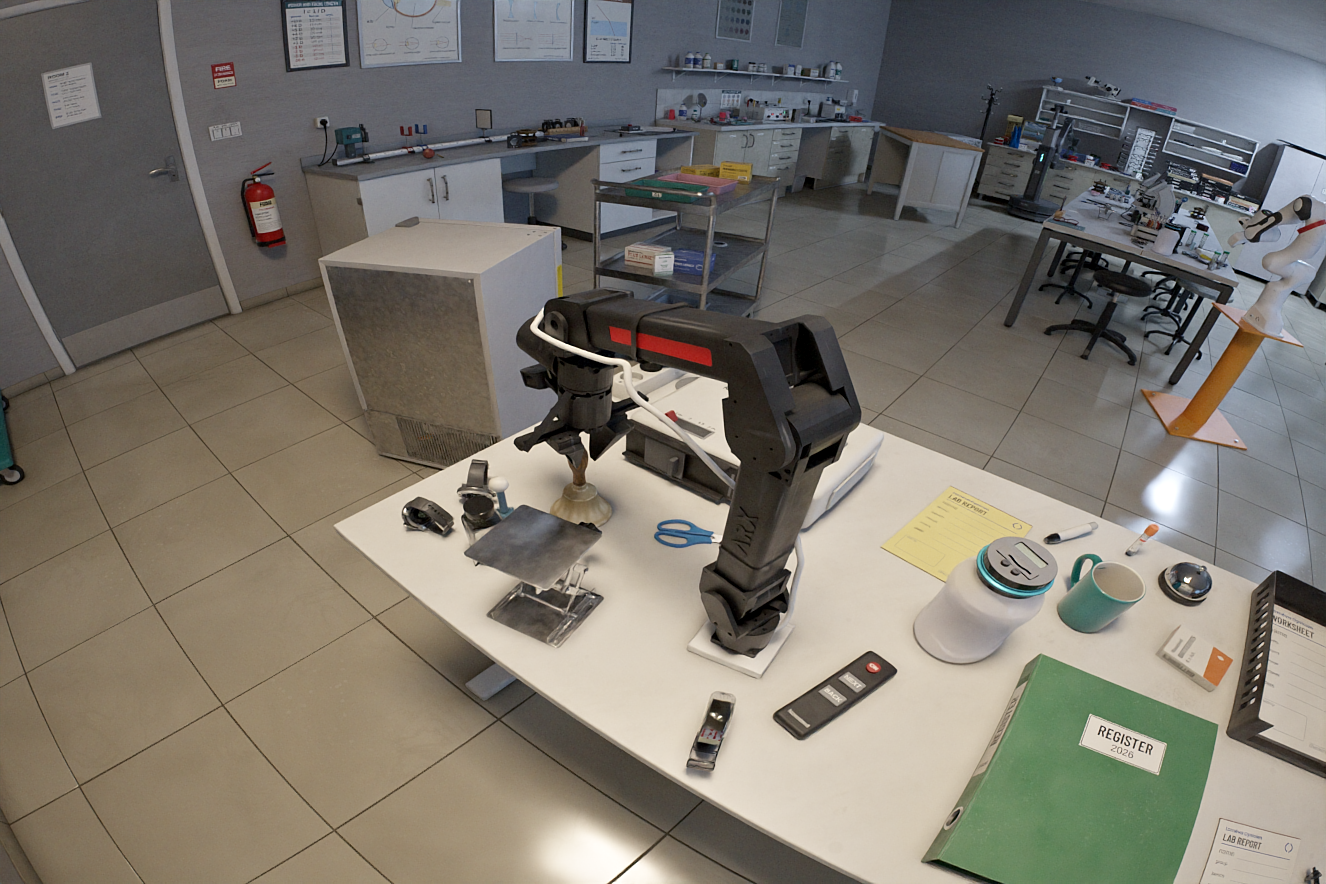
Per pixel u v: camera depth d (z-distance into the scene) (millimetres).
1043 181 5547
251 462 1932
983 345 2981
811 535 840
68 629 1242
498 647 658
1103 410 2487
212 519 1681
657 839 995
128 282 2440
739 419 436
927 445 2200
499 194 3191
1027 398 2540
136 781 927
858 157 6274
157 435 2024
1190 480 2052
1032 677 589
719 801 506
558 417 701
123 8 1647
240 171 2583
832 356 442
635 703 605
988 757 518
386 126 3036
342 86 2700
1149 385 2733
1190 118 4877
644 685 626
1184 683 595
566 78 3714
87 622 1277
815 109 6151
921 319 3212
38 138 1739
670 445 871
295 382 2394
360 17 2496
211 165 2452
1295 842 352
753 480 484
